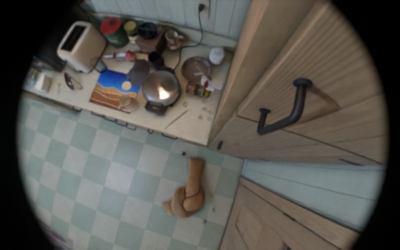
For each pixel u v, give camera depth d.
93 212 1.724
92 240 1.681
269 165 1.154
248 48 0.152
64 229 1.686
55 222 1.693
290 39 0.118
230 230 1.544
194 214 1.740
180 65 0.983
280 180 0.936
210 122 0.939
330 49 0.097
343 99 0.145
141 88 0.961
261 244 0.891
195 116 0.943
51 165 1.784
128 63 0.982
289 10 0.100
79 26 0.810
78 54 0.815
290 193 0.794
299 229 0.633
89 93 0.955
